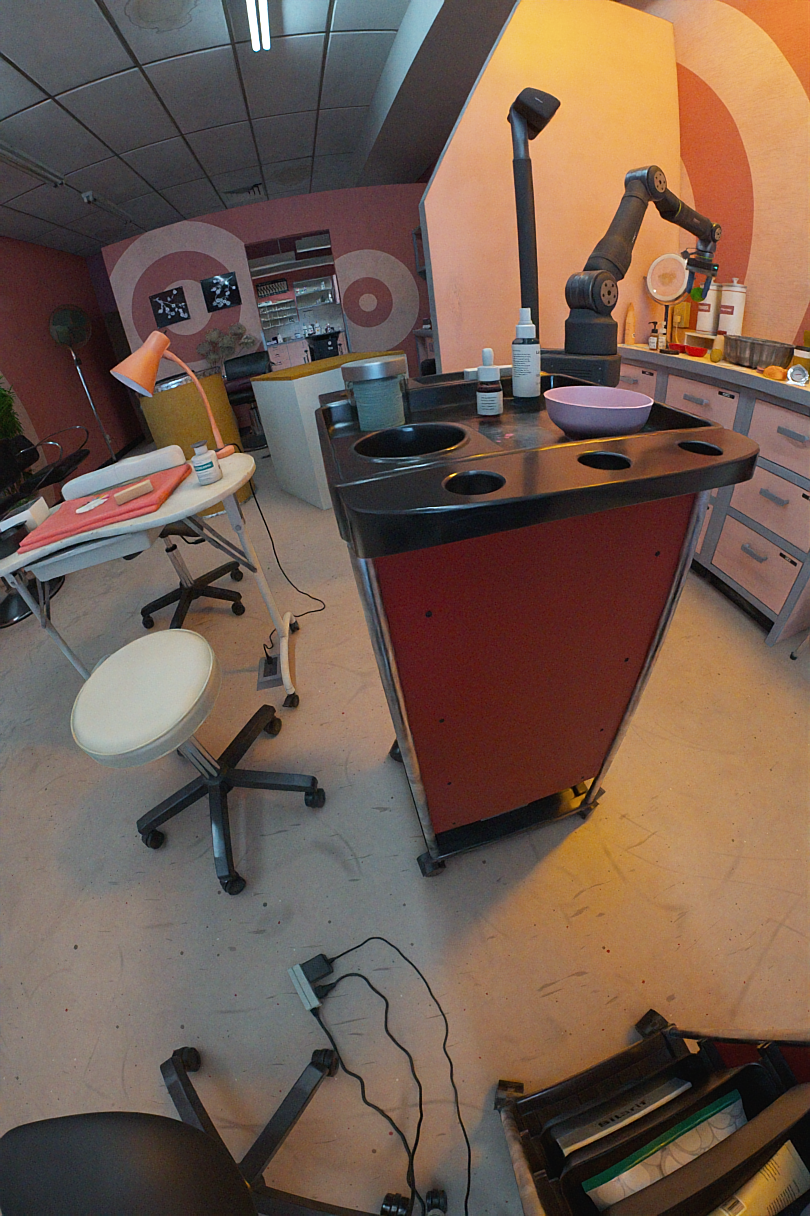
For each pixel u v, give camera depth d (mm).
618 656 495
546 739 572
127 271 3017
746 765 863
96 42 831
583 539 364
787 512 982
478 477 267
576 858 788
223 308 3532
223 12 947
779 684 1028
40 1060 427
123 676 710
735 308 1127
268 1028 562
